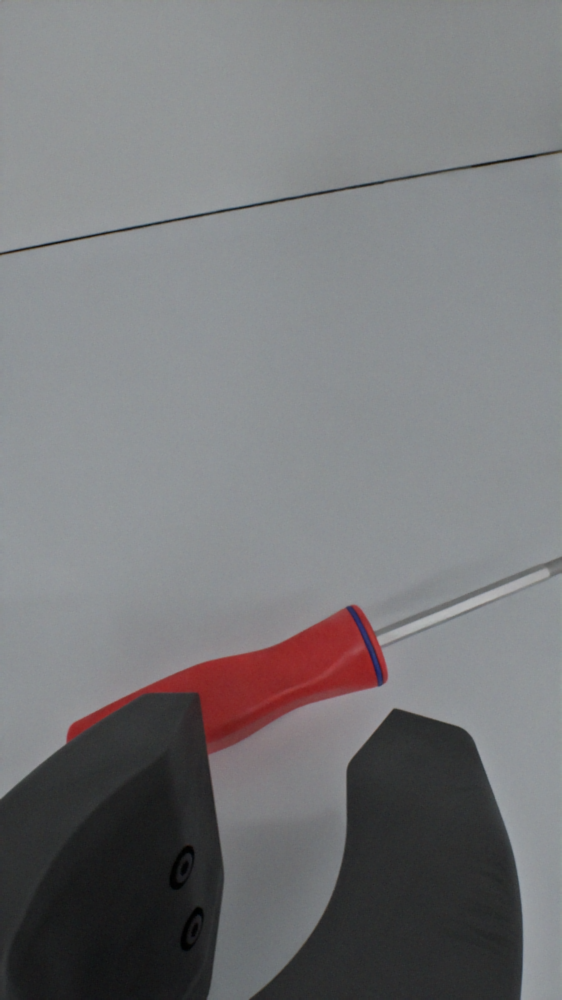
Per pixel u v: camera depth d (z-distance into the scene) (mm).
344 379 265
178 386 268
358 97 285
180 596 223
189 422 258
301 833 186
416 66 279
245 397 263
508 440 248
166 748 118
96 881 103
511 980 73
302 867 182
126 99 265
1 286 302
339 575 224
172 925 126
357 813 98
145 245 311
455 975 73
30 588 227
